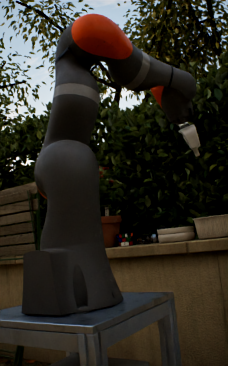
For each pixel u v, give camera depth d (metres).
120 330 0.743
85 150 0.918
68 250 0.863
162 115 1.909
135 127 1.978
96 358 0.659
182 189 1.849
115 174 2.018
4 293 1.974
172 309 0.963
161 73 1.190
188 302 1.338
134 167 2.200
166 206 1.997
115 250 1.519
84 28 0.999
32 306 0.829
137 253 1.454
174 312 0.965
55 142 0.942
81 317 0.758
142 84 1.187
